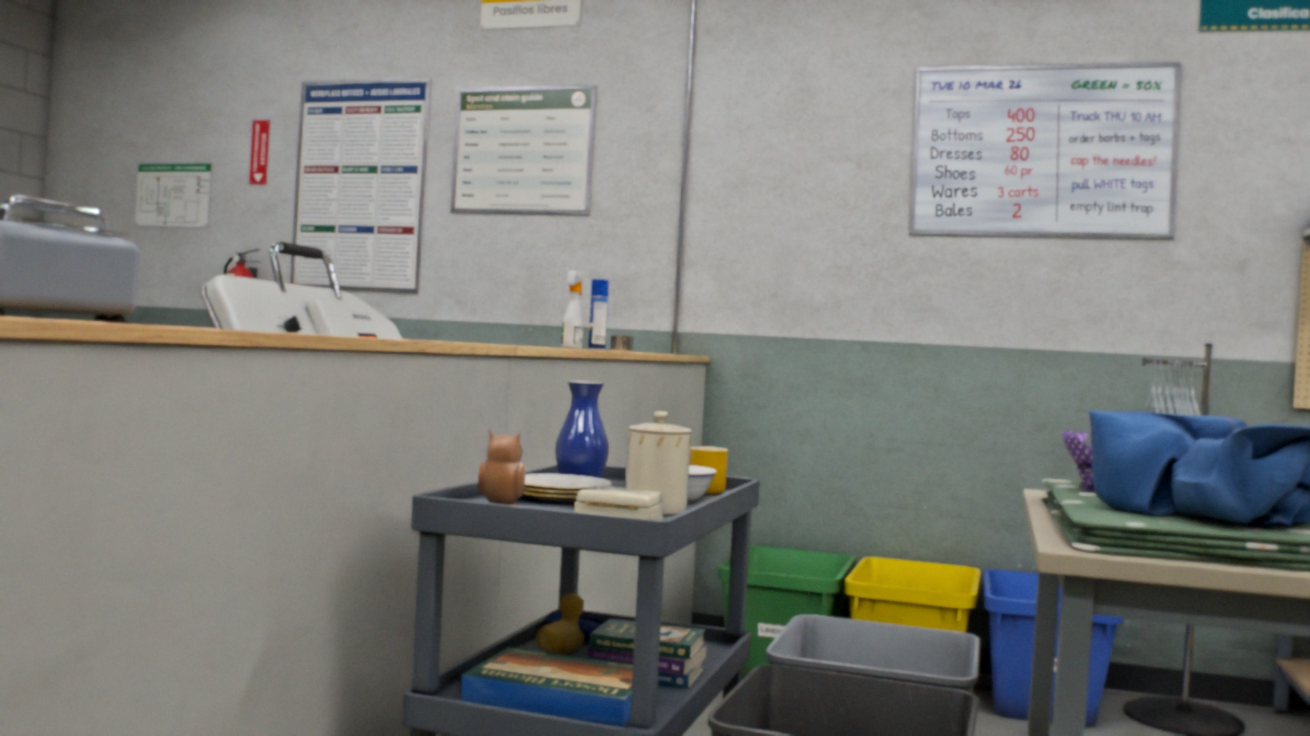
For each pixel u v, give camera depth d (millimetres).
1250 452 1485
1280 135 3781
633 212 4480
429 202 4752
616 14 4505
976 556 4079
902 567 4116
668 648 2095
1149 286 3908
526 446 2739
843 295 4229
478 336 4680
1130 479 1621
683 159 4396
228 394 1656
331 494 1934
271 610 1785
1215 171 3844
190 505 1588
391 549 2142
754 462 4328
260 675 1765
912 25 4156
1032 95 4022
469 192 4690
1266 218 3795
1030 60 4030
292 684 1850
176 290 5144
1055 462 3999
